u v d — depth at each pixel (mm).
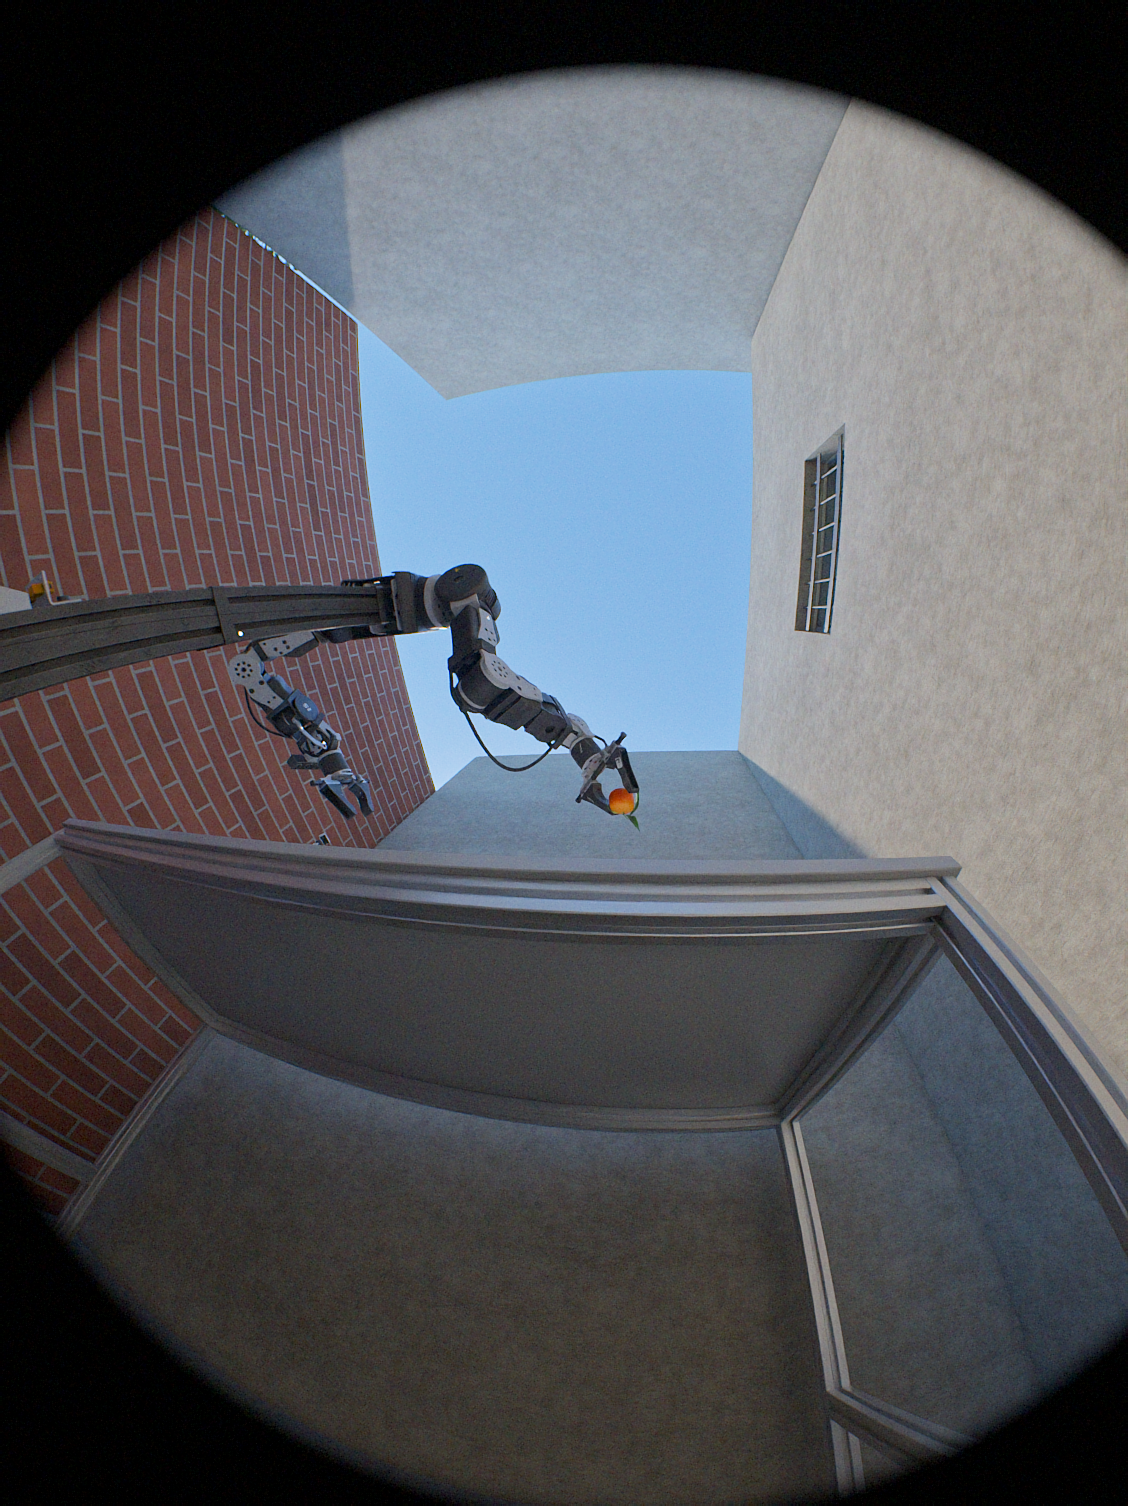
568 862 347
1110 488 259
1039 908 478
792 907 301
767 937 310
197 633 238
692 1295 405
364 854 351
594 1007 452
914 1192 497
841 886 323
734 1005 442
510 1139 678
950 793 728
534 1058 549
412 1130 667
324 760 647
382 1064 652
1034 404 318
